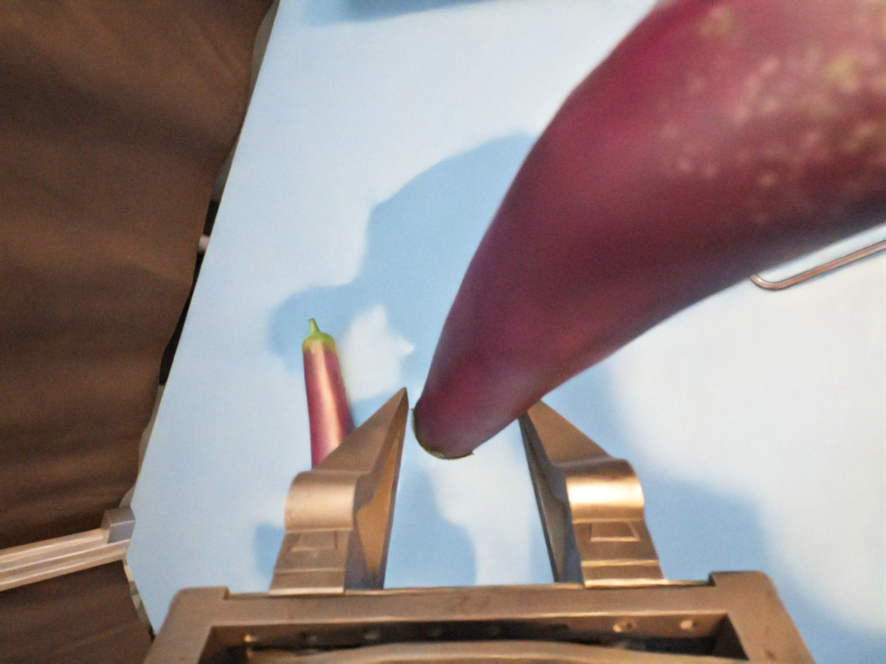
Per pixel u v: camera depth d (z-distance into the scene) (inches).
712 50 2.20
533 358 4.52
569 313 3.70
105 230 25.74
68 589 30.88
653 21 2.56
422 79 18.38
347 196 20.76
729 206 2.39
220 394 26.58
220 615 4.95
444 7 17.88
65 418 28.54
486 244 4.27
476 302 4.61
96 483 31.34
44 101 21.52
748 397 11.33
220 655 5.00
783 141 2.09
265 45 39.44
